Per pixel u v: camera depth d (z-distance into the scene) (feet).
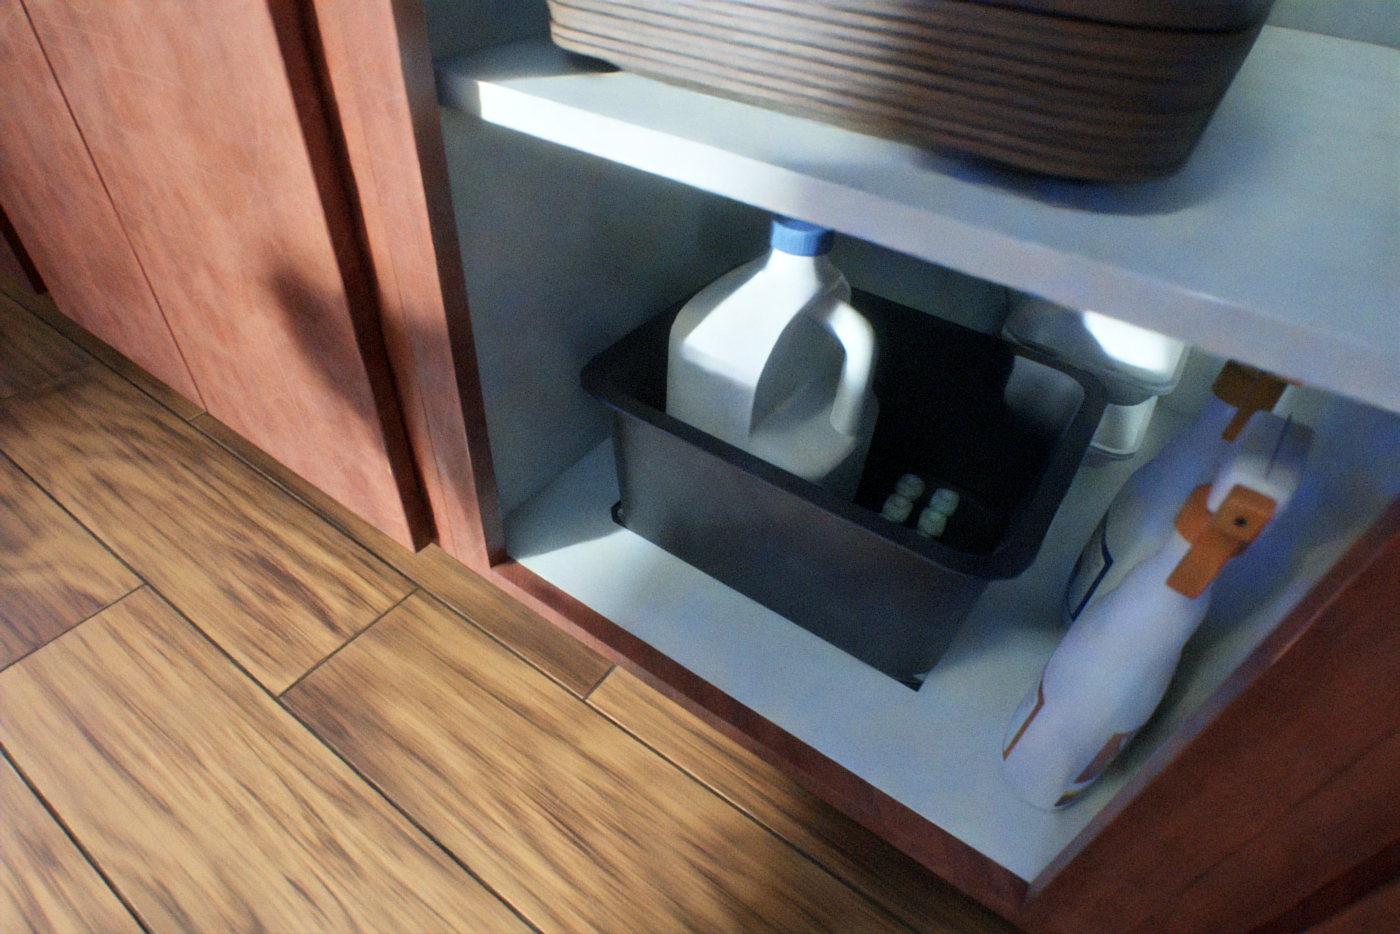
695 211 2.237
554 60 1.346
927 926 1.724
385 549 2.494
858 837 1.869
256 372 2.013
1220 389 1.488
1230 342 0.802
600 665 2.205
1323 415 1.493
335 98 1.305
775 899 1.754
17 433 2.828
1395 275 0.855
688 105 1.187
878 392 2.217
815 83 1.007
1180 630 1.251
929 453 2.216
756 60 1.038
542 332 1.891
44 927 1.635
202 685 2.091
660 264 2.203
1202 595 1.234
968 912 1.750
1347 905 0.902
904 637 1.632
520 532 2.057
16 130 2.106
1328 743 0.868
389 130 1.266
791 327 1.695
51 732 1.967
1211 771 0.984
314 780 1.910
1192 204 0.985
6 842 1.760
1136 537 1.635
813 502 1.487
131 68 1.538
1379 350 0.731
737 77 1.063
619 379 1.866
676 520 1.888
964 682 1.768
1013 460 2.070
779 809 1.913
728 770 1.984
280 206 1.483
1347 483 1.200
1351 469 1.212
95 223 2.128
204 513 2.573
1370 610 0.765
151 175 1.749
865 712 1.698
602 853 1.813
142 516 2.548
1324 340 0.752
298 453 2.151
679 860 1.809
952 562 1.386
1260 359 0.794
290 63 1.247
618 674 2.186
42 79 1.822
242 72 1.316
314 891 1.718
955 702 1.727
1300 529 1.306
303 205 1.431
